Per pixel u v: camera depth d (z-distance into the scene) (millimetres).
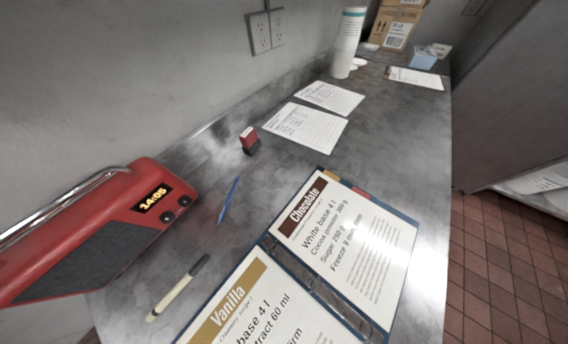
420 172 397
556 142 680
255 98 485
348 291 242
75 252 183
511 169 869
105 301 247
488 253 986
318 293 247
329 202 340
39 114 183
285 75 565
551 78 569
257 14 362
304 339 213
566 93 571
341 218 318
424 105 596
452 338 752
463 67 801
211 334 217
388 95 647
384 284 246
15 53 151
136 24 217
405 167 409
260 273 266
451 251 1006
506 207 1179
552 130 663
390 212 332
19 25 145
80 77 197
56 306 454
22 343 416
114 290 257
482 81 698
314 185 368
